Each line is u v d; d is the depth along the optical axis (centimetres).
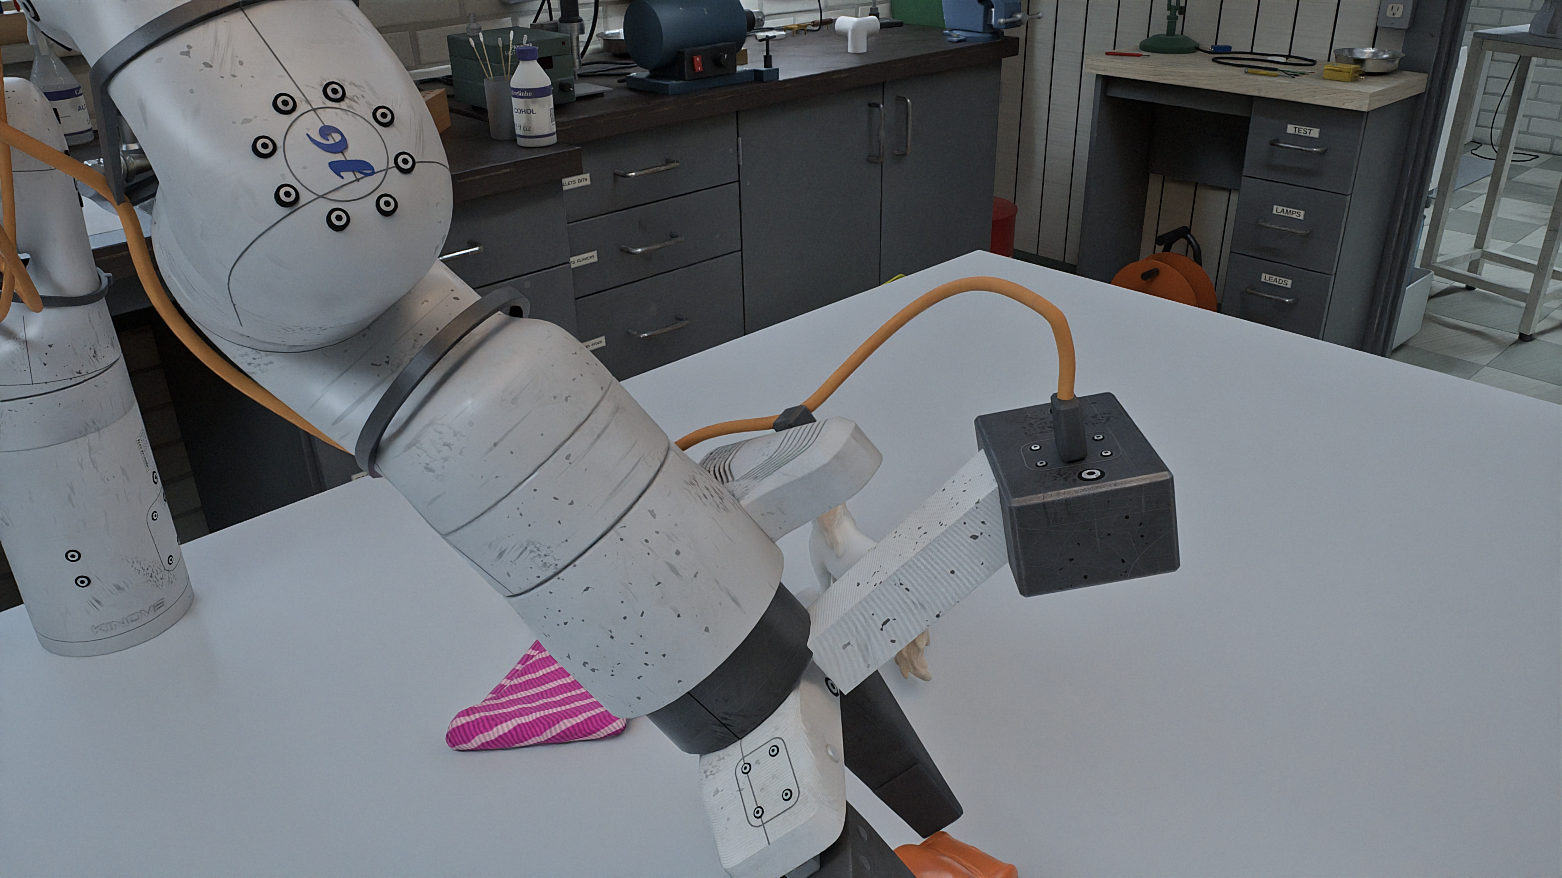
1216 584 74.3
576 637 33.3
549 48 188.9
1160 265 295.3
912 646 63.3
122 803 58.5
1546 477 85.9
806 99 224.8
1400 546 77.9
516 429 31.2
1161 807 57.2
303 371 33.7
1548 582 73.7
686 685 33.6
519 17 235.1
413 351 34.6
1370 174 255.7
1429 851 54.2
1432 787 57.9
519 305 34.6
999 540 34.4
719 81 208.8
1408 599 72.4
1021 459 34.1
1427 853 54.1
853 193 242.6
